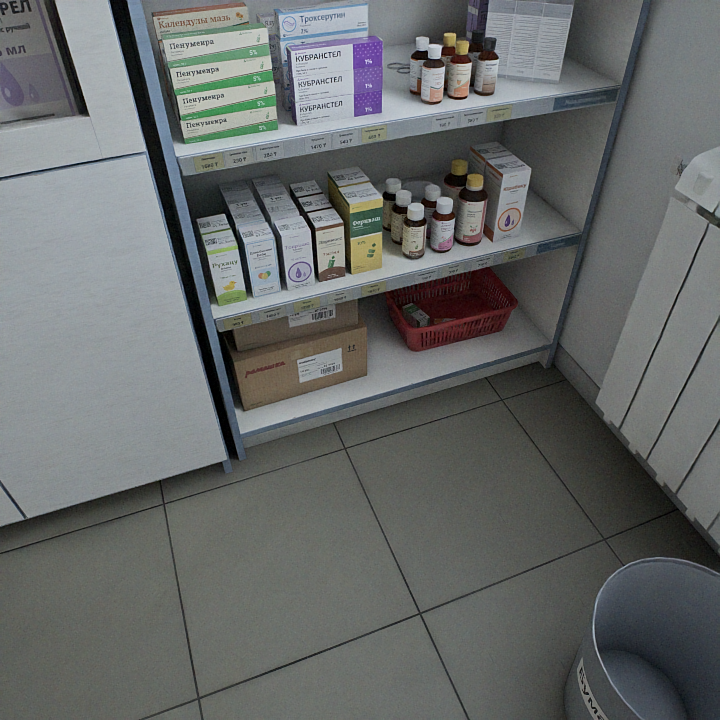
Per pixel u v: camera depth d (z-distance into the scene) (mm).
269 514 1230
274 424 1291
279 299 1095
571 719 923
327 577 1131
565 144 1227
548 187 1320
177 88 821
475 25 1099
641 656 1012
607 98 1046
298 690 988
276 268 1072
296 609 1087
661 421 1055
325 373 1334
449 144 1405
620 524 1205
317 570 1142
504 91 1019
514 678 998
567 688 947
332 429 1390
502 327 1487
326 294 1107
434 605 1090
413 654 1028
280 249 1072
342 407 1336
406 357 1436
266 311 1082
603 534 1189
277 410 1319
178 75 810
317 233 1058
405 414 1421
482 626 1062
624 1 985
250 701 976
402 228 1188
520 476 1292
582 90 1023
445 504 1244
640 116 1067
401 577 1130
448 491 1267
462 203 1155
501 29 1011
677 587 881
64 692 984
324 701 975
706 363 925
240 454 1315
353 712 963
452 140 1401
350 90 913
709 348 912
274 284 1093
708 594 857
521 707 965
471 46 1132
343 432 1384
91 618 1075
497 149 1194
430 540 1185
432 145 1391
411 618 1074
